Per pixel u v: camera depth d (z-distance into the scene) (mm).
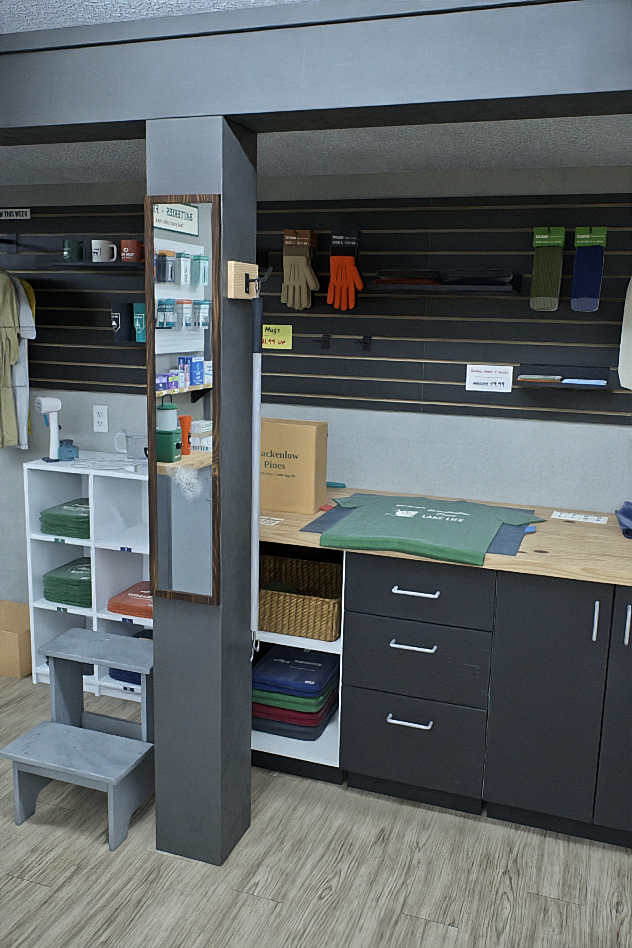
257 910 2170
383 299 3035
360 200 3002
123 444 3536
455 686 2476
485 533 2552
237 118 1993
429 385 3032
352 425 3177
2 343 3320
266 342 3216
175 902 2192
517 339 2900
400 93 1816
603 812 2389
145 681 2479
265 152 2851
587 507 2935
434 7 1746
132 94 2029
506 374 2932
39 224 3470
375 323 3060
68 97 2088
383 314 3045
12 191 3509
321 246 3080
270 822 2546
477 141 2599
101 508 3249
